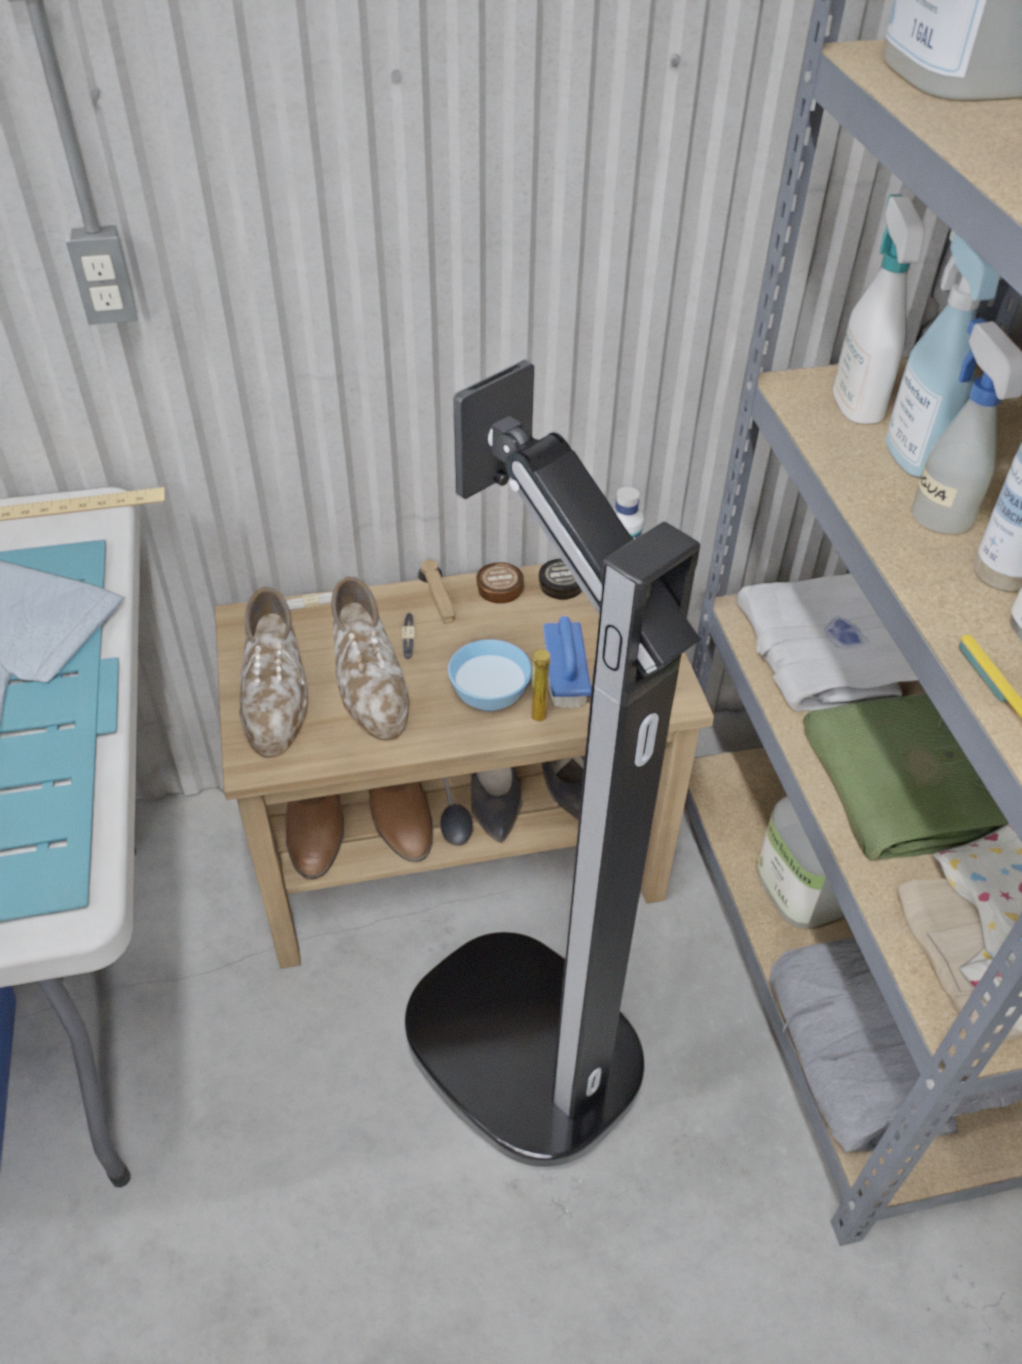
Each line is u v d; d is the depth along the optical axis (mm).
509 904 2012
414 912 1998
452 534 1856
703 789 2045
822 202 1561
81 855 1168
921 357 1294
